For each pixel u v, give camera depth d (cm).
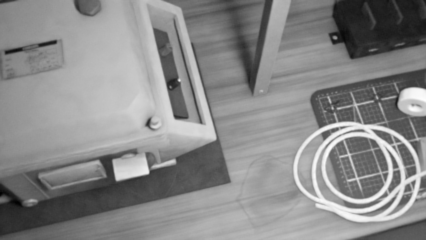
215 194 95.6
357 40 103.7
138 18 80.5
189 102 85.1
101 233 92.3
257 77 96.5
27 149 69.7
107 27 74.4
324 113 102.5
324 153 98.7
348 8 107.0
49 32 73.9
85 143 71.6
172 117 76.0
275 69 106.9
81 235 92.0
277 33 83.5
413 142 100.2
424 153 98.8
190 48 88.1
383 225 93.6
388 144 100.0
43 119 68.2
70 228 92.5
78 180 84.6
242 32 110.5
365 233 93.0
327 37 110.4
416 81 105.9
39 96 69.6
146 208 94.3
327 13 113.0
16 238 91.5
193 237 92.3
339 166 97.9
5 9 75.5
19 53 72.2
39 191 87.0
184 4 113.3
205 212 94.2
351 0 107.9
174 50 89.3
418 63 108.1
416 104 101.4
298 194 95.9
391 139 100.4
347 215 93.3
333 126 100.7
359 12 106.6
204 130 80.3
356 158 98.7
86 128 69.4
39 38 73.5
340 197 95.1
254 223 93.5
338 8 108.2
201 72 106.3
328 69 107.1
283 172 97.6
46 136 68.6
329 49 109.1
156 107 74.2
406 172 97.6
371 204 94.9
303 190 95.4
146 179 96.2
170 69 85.3
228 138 100.3
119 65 71.8
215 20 111.7
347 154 99.0
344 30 107.7
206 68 106.7
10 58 71.8
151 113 73.3
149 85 74.9
